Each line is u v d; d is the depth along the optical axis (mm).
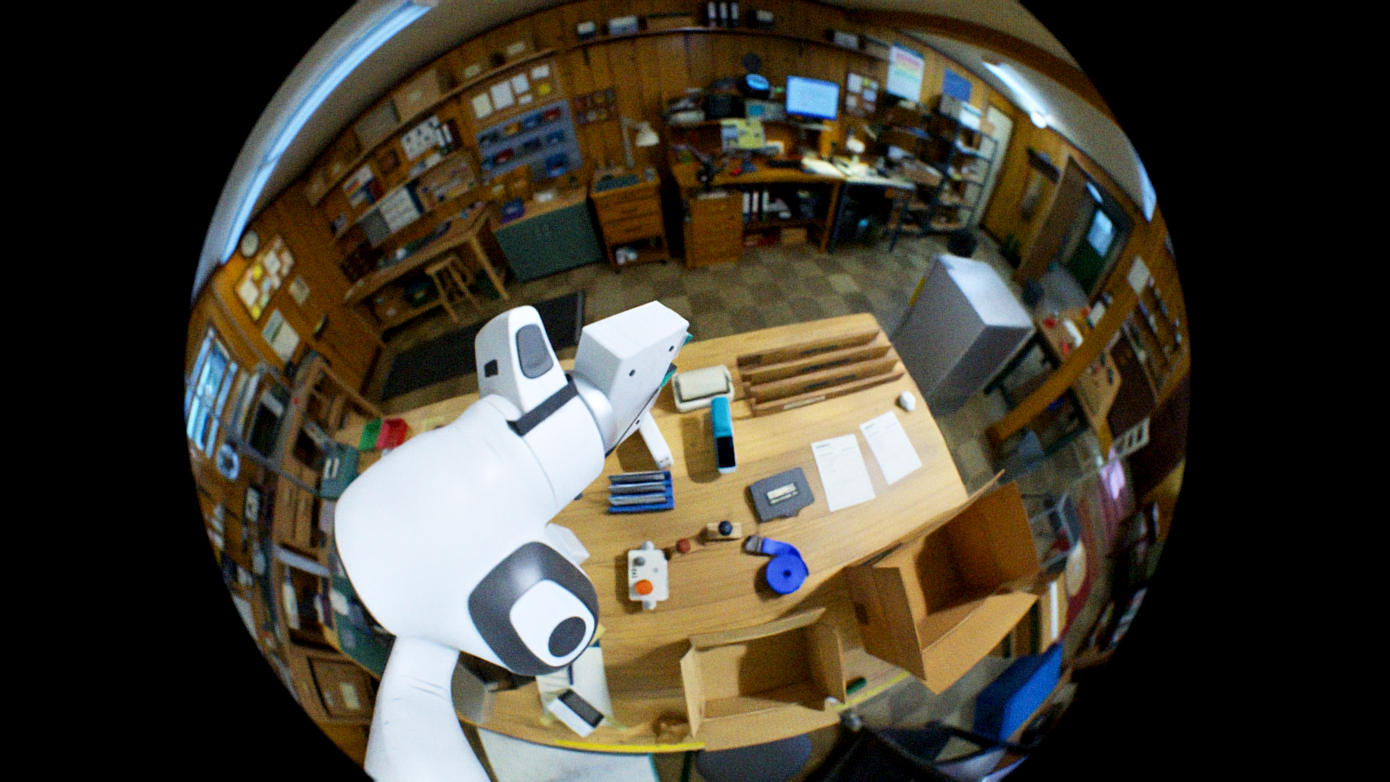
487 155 1710
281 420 784
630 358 198
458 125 1393
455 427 138
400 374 2078
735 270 2345
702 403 658
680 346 288
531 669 111
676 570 504
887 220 2429
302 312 1143
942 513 464
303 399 900
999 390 1562
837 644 289
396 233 1870
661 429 664
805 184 2327
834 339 682
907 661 238
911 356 1393
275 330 809
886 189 1879
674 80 1605
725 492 580
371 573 65
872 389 676
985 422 1453
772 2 1000
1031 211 1871
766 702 307
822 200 2310
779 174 1766
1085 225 1760
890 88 1569
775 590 450
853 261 2375
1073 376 688
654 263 2470
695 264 2378
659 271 2402
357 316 1876
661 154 2141
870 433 614
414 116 1023
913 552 458
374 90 585
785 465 599
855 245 2521
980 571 344
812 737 685
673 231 2749
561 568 145
